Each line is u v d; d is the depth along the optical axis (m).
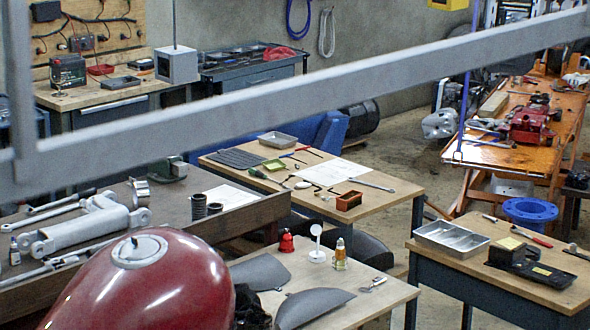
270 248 3.790
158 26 5.983
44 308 3.289
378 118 7.123
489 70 5.707
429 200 6.256
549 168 5.283
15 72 1.055
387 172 6.698
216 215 3.629
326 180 4.213
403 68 1.561
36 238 3.474
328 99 1.455
